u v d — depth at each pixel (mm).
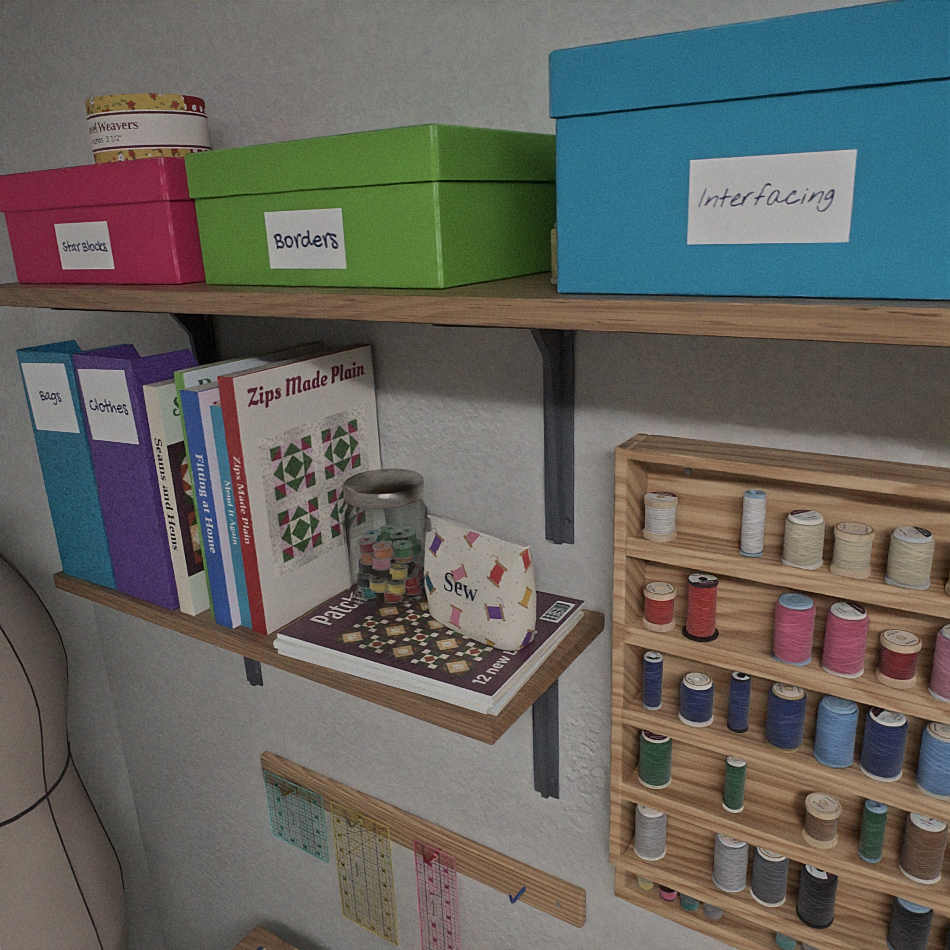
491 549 717
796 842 725
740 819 763
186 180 726
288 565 822
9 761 944
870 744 675
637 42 445
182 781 1401
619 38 663
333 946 1289
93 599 941
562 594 852
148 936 1595
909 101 390
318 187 612
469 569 732
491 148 597
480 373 830
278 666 783
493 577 713
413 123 790
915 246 406
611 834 835
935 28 374
